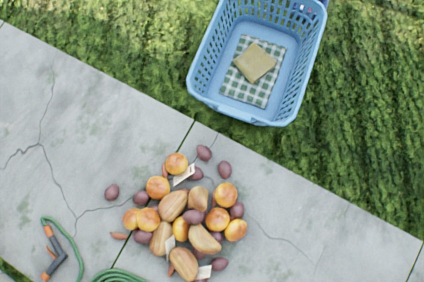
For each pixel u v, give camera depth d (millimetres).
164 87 1614
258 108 1585
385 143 1565
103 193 1513
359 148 1560
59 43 1661
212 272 1449
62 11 1699
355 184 1527
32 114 1584
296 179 1528
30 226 1480
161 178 1474
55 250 1432
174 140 1561
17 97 1601
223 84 1596
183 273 1370
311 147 1560
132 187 1519
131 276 1428
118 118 1580
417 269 1444
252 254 1464
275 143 1563
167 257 1416
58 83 1614
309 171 1539
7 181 1520
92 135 1564
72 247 1465
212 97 1595
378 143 1565
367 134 1573
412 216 1487
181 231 1391
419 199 1496
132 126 1573
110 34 1667
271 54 1632
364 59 1648
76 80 1617
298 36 1621
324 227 1486
